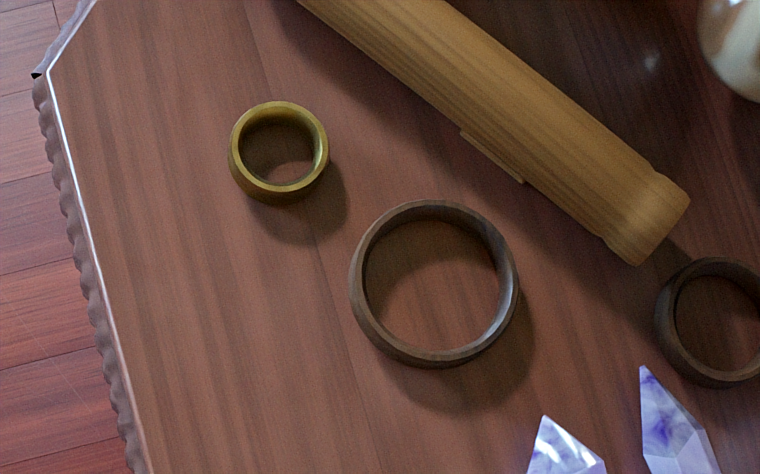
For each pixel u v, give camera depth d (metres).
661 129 0.511
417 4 0.485
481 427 0.490
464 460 0.487
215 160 0.508
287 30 0.518
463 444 0.488
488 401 0.491
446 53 0.482
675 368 0.492
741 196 0.506
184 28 0.518
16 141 1.177
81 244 0.507
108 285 0.499
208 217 0.504
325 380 0.493
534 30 0.518
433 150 0.509
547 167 0.479
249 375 0.493
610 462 0.487
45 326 1.146
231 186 0.506
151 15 0.519
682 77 0.515
